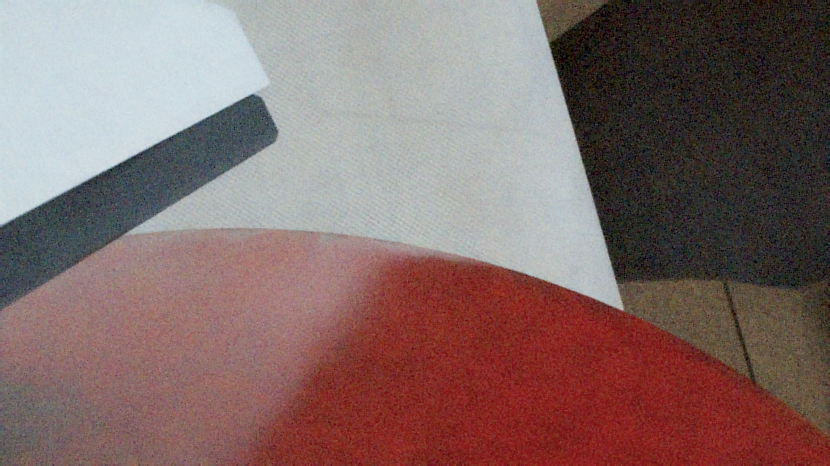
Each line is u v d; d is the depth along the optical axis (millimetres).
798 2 418
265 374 94
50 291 111
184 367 94
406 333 108
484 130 299
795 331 1178
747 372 1164
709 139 449
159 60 75
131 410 85
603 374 112
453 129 297
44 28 67
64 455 78
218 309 107
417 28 297
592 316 126
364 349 102
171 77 75
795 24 421
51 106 64
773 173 435
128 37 73
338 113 292
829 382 1181
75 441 80
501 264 297
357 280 118
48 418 83
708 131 448
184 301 108
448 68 298
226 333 101
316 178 289
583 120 482
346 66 293
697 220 458
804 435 125
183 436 82
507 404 99
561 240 302
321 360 99
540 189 301
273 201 287
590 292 304
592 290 305
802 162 428
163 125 73
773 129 432
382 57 295
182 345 98
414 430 90
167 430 83
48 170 62
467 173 297
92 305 107
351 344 103
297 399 91
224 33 83
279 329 104
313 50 291
